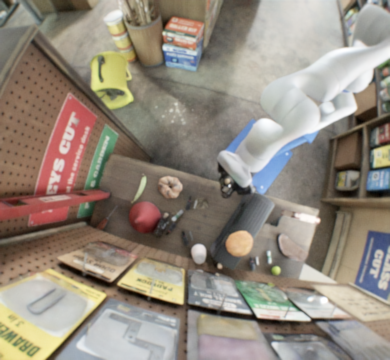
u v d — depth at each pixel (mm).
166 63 1747
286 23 1900
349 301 500
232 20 1877
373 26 228
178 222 764
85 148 663
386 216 1083
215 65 1801
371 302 488
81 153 645
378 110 1291
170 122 1731
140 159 1412
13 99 304
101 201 765
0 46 250
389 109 1232
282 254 757
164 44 1495
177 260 661
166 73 1782
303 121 261
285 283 643
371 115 1504
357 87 432
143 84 1766
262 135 341
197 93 1765
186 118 1737
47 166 481
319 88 268
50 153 480
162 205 769
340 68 243
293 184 1697
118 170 779
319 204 1683
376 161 1129
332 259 1491
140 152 1365
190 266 634
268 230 766
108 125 793
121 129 916
